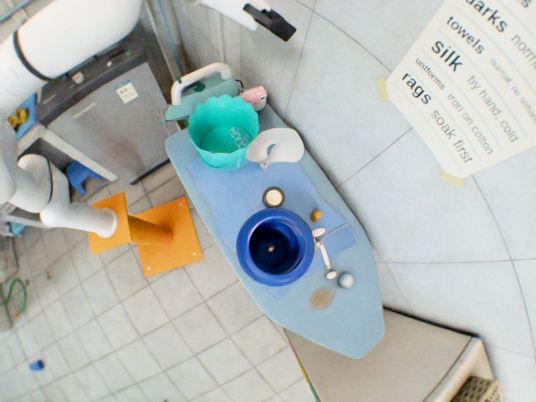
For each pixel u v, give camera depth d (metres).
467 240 0.267
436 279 0.381
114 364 0.957
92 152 0.824
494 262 0.222
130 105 0.777
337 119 0.436
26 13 0.342
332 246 0.529
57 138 0.715
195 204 0.528
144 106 0.841
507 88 0.120
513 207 0.169
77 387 0.819
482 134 0.176
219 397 0.997
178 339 1.094
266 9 0.221
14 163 0.189
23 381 0.672
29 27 0.078
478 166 0.201
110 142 0.867
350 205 0.591
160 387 0.963
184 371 1.029
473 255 0.263
